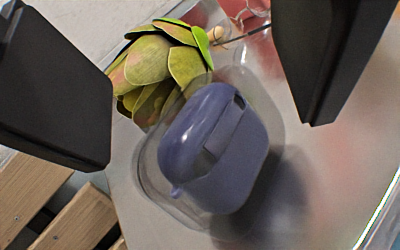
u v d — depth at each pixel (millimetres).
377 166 82
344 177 89
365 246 68
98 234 404
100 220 402
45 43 51
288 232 89
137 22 433
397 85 99
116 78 188
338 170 93
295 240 84
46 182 354
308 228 84
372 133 93
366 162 86
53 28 55
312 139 114
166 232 134
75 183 425
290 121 134
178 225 132
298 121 130
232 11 364
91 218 395
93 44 406
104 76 75
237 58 262
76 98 59
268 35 252
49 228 366
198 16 459
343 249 71
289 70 56
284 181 108
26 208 345
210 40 385
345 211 79
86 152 59
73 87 59
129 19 426
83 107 61
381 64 115
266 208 104
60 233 374
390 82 104
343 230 75
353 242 70
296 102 57
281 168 114
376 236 70
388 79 106
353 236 71
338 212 81
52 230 367
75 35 390
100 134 66
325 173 96
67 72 58
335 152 100
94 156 62
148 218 155
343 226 76
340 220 78
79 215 385
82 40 397
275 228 94
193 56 195
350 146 97
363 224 72
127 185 212
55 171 359
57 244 374
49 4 362
